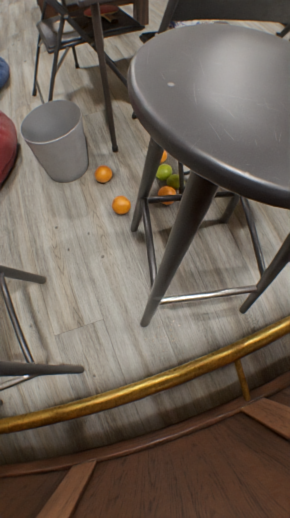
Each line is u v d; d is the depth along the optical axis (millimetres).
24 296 945
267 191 204
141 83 239
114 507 387
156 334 902
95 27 568
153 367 868
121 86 1280
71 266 978
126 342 895
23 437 787
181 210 329
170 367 867
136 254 988
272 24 1637
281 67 261
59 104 901
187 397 835
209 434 634
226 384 844
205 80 244
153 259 663
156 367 868
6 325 913
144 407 827
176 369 694
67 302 938
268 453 406
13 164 1081
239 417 668
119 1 1261
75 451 777
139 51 261
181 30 281
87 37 743
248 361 866
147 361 875
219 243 997
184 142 214
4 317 922
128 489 455
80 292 948
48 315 924
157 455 611
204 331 902
